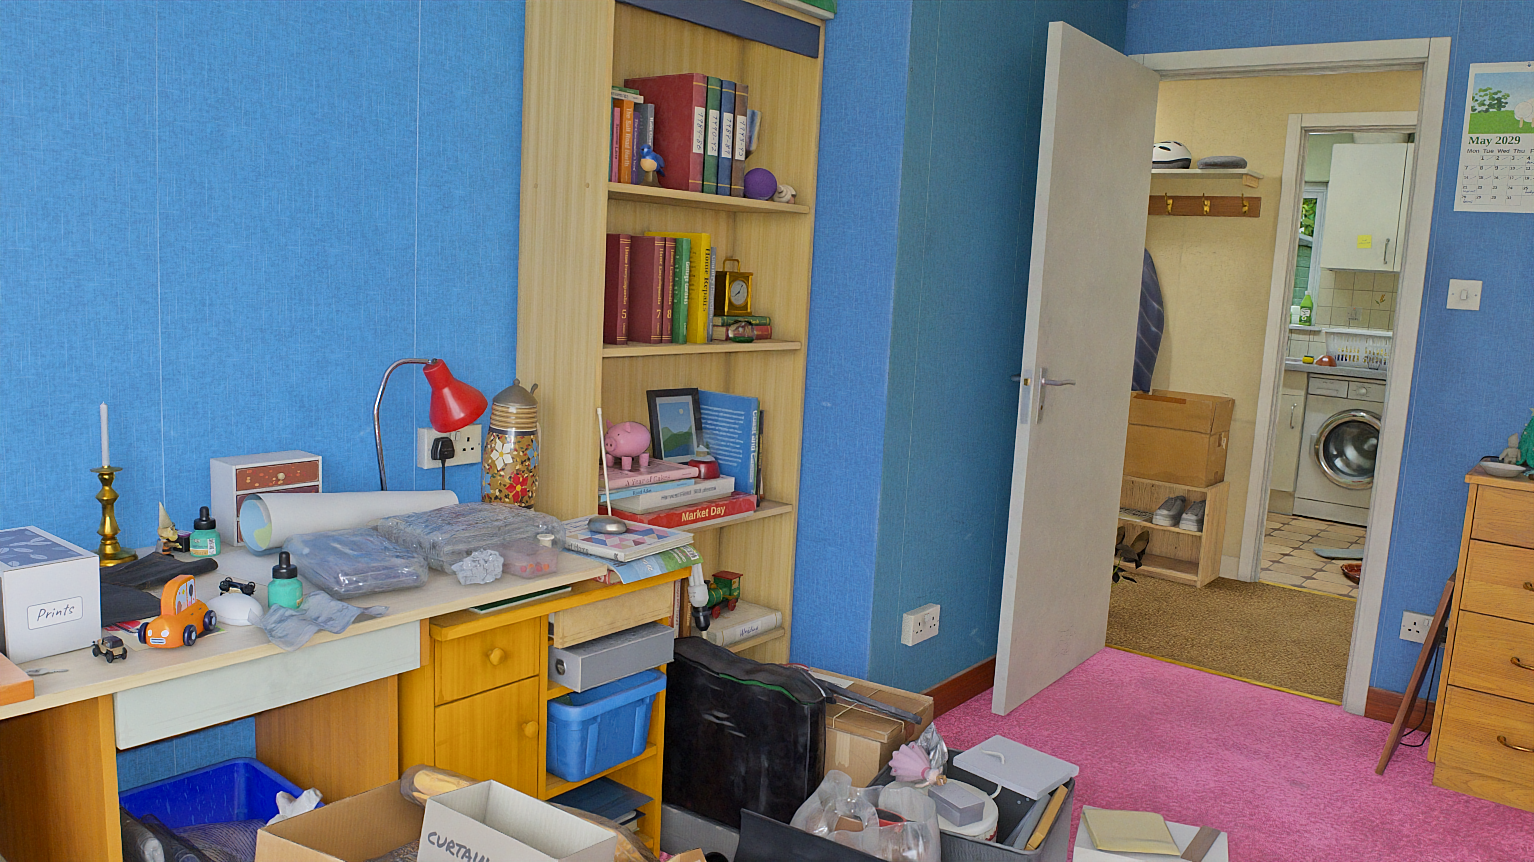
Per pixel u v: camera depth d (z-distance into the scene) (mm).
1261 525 4941
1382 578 3352
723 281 2907
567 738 2097
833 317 2934
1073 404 3405
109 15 1810
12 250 1747
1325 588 4915
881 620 2976
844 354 2921
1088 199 3296
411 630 1745
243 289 2057
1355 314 6650
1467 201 3133
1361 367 6255
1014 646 3281
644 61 2733
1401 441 3289
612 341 2548
